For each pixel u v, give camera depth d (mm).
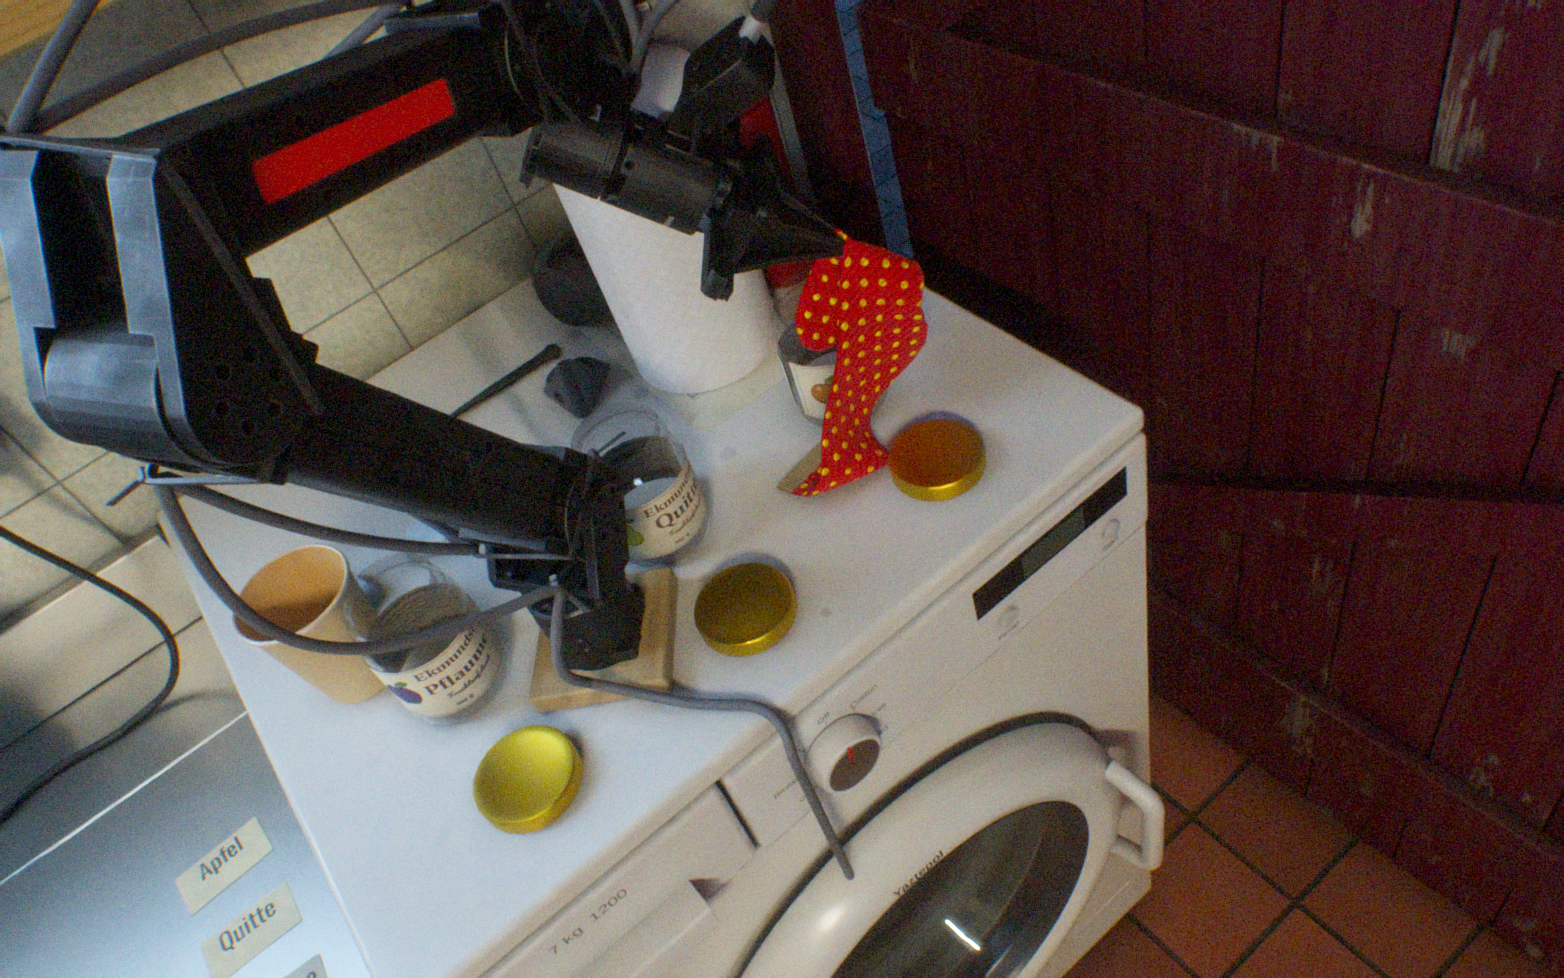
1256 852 1394
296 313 991
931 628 748
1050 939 1094
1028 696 898
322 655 723
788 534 781
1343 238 815
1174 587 1340
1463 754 1109
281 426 437
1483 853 1149
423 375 1006
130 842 902
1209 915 1359
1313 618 1163
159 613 1029
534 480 616
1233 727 1440
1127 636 958
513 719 731
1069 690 940
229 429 416
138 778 944
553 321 1014
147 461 454
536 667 733
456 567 835
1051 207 1087
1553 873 1080
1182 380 1090
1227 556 1214
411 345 1072
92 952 842
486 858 668
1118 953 1354
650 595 751
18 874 907
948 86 1057
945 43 1023
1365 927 1310
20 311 422
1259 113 830
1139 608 945
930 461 778
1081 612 882
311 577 767
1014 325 1259
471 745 725
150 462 457
